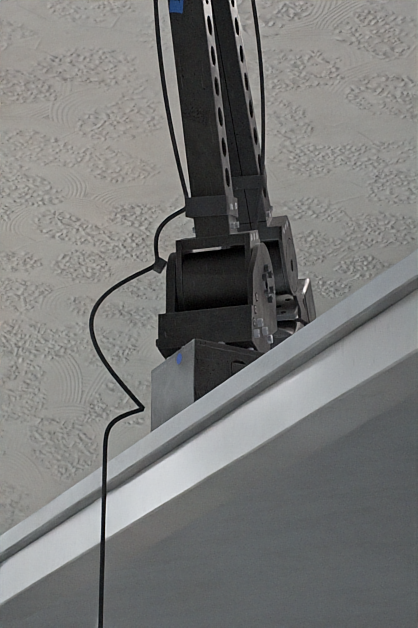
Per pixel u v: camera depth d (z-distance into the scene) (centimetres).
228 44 176.9
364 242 490.6
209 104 165.0
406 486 165.2
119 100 423.6
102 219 478.4
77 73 412.7
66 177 457.5
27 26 395.6
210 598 199.5
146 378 557.1
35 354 542.2
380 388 131.4
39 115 429.8
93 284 514.7
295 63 409.0
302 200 468.6
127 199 468.2
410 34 398.3
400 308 127.9
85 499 168.6
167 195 466.1
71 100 423.6
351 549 182.9
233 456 145.9
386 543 181.0
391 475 162.5
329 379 134.8
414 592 197.1
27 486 561.9
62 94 421.1
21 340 538.0
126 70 411.6
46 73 412.8
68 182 459.8
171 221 479.2
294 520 174.3
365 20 393.1
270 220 184.5
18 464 557.5
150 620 207.9
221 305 164.8
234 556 185.1
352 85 417.4
